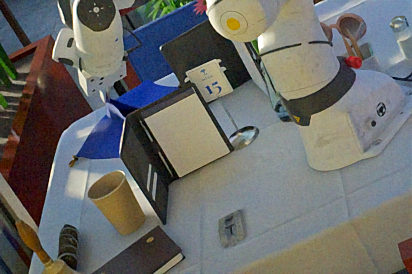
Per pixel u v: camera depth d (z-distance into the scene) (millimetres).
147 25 2766
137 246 1912
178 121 2049
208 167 2084
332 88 1836
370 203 1743
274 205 1869
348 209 1760
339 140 1859
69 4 2036
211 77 2062
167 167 2078
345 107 1848
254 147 2070
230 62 2300
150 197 1954
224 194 1974
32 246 1878
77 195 2226
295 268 1753
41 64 3308
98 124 2434
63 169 2352
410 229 1745
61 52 2108
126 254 1906
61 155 2411
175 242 1909
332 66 1843
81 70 2111
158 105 2033
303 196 1853
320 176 1882
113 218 1987
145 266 1846
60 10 2093
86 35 1993
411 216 1736
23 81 3300
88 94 2196
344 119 1844
